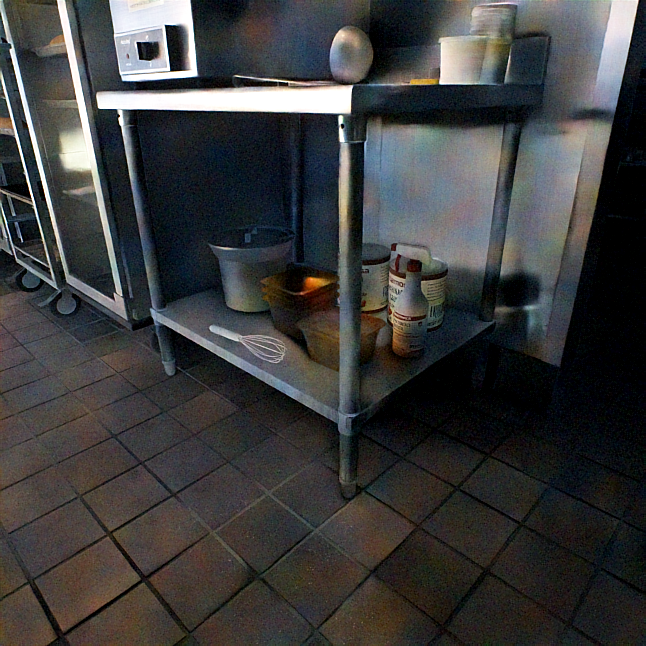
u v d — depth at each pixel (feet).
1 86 6.857
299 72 4.008
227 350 4.196
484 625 2.802
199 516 3.563
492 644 2.704
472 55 3.218
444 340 4.306
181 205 5.250
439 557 3.220
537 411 4.656
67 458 4.156
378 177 5.259
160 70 3.531
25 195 6.211
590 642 2.700
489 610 2.883
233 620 2.852
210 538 3.384
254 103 2.816
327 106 2.453
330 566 3.172
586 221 3.944
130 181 4.778
